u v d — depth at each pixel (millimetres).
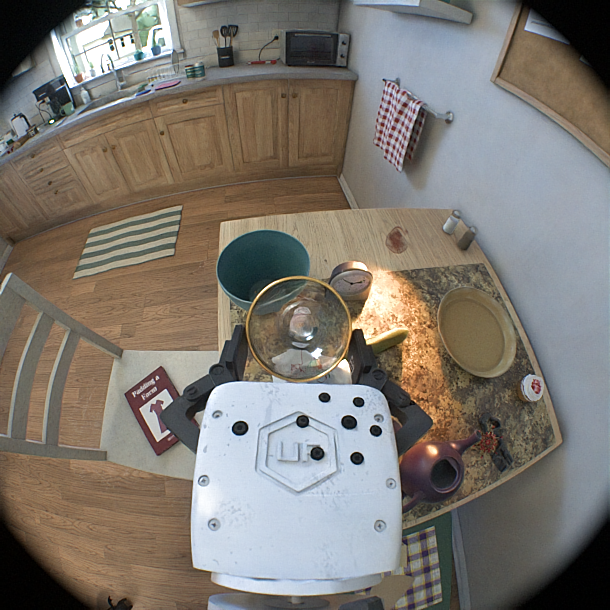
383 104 960
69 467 887
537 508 443
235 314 564
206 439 108
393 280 625
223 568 63
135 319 1356
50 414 453
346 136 1709
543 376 510
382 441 112
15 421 337
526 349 541
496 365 510
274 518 80
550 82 292
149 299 1427
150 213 1810
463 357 520
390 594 432
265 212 1819
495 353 525
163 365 788
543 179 432
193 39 1210
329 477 97
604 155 244
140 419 675
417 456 359
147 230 1716
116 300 1414
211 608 52
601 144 244
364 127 1397
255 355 188
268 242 556
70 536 685
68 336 559
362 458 103
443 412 466
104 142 1299
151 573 687
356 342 185
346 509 85
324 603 64
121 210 1854
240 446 106
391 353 530
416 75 772
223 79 1171
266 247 566
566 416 420
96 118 1129
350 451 107
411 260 665
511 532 514
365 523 80
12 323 381
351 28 1121
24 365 404
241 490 89
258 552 69
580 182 333
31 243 1690
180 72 1271
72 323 575
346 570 65
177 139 1480
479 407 468
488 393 484
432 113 688
